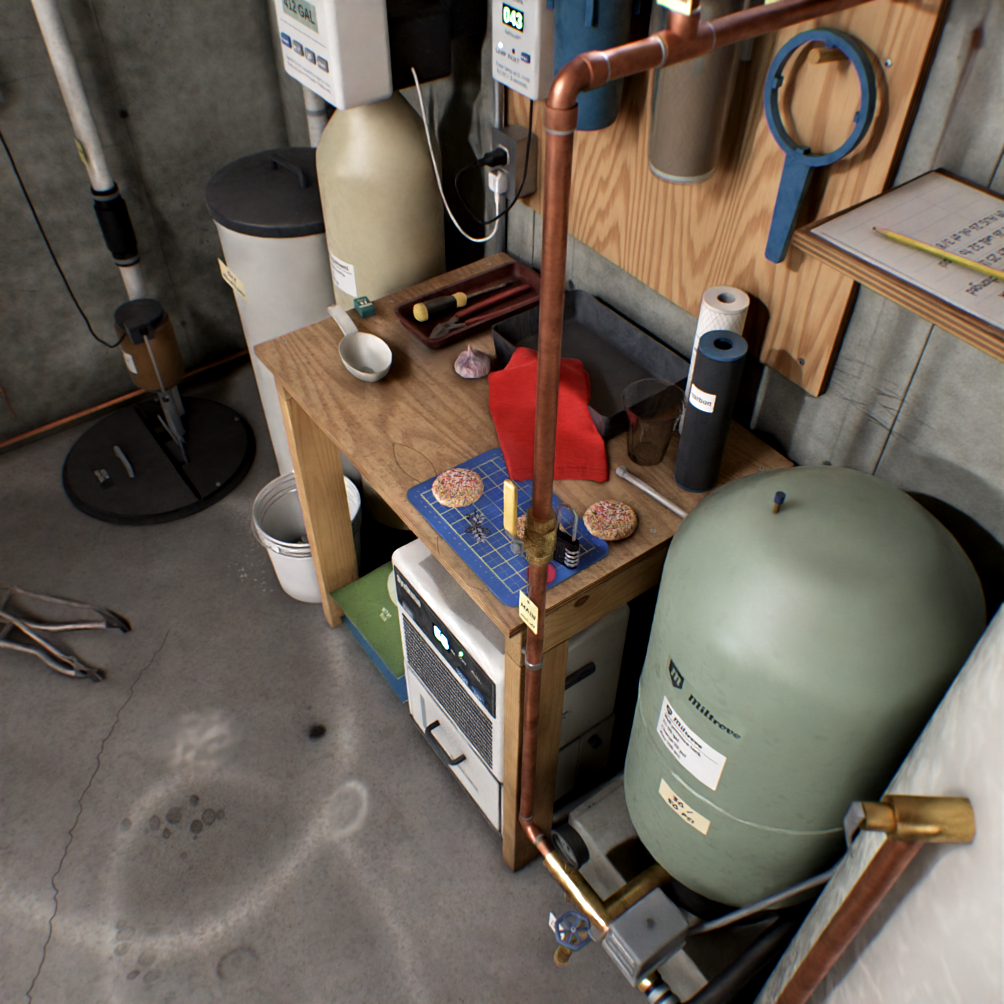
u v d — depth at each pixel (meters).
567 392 1.452
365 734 2.006
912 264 0.904
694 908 1.537
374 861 1.812
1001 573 1.225
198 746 1.986
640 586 1.371
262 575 2.316
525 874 1.794
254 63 2.390
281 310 2.020
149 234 2.495
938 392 1.187
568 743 1.716
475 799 1.840
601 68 0.706
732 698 1.070
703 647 1.074
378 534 2.313
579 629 1.337
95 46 2.153
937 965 0.737
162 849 1.830
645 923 1.313
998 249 0.924
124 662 2.136
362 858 1.817
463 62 1.732
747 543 1.065
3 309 2.385
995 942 0.658
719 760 1.160
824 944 0.858
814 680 1.007
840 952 0.858
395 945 1.704
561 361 1.533
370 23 1.445
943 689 1.023
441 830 1.856
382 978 1.664
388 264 1.744
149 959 1.687
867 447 1.322
